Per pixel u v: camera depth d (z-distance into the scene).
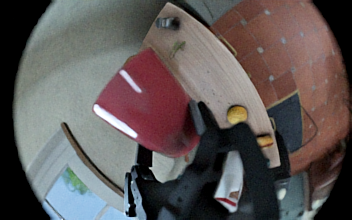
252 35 0.582
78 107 0.272
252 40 0.611
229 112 0.319
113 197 0.261
